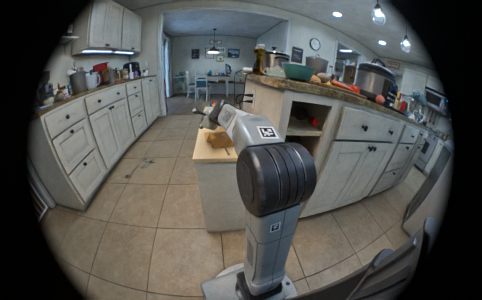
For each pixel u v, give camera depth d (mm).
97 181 934
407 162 966
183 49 4617
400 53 1586
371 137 618
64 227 541
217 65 5221
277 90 517
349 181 787
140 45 1877
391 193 1178
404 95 2062
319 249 774
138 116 1791
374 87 615
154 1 1418
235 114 304
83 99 723
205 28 3636
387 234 750
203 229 899
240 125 244
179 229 872
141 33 1819
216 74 4477
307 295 214
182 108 3433
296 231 913
